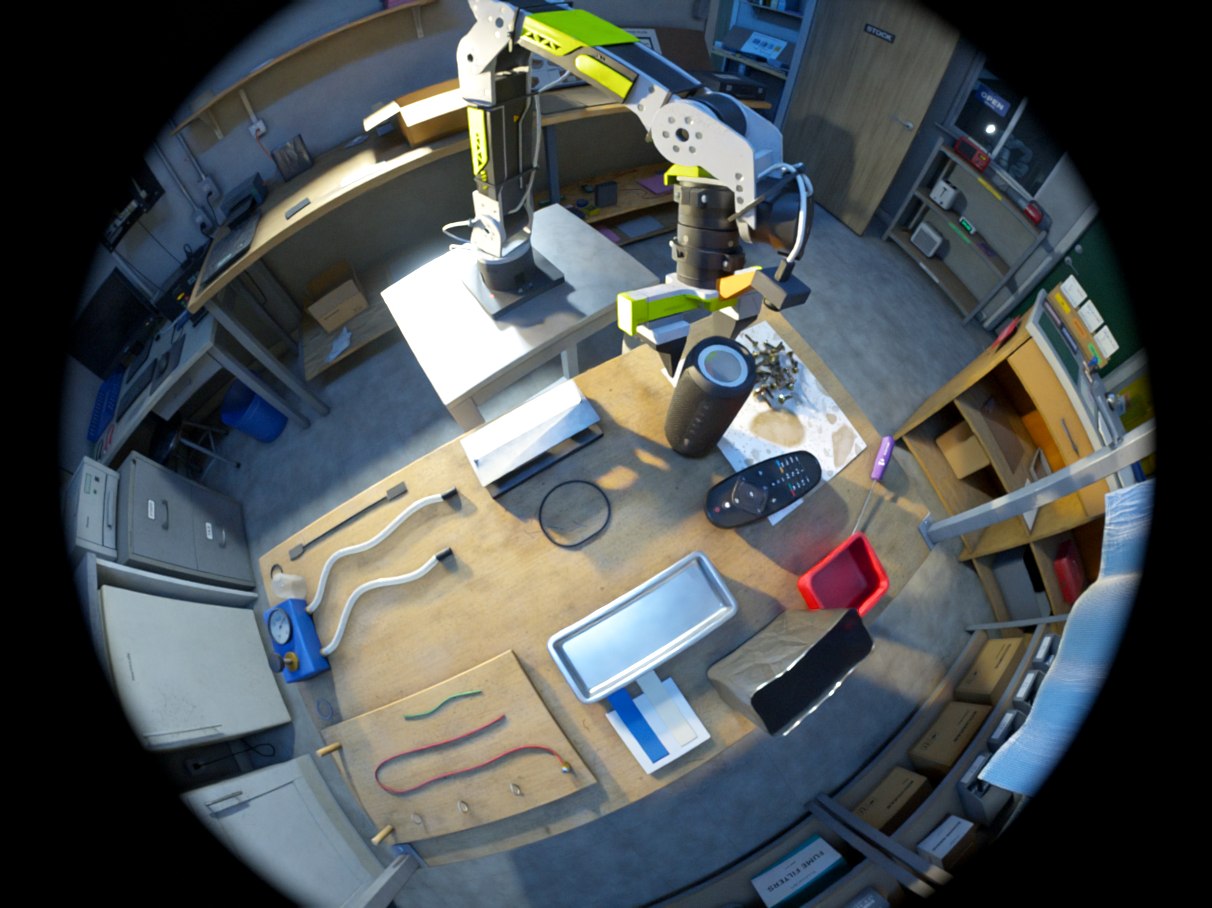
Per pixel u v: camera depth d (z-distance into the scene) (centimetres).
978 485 129.3
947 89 99.4
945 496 127.3
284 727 91.9
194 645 65.0
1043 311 63.7
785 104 184.6
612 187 160.8
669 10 98.2
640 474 49.5
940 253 196.6
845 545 41.5
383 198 133.7
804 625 33.6
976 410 103.5
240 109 52.4
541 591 43.6
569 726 37.2
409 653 39.6
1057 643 56.8
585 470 49.5
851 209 202.5
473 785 32.3
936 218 182.0
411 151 82.8
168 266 74.7
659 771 34.9
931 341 175.9
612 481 49.0
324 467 137.8
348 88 77.5
